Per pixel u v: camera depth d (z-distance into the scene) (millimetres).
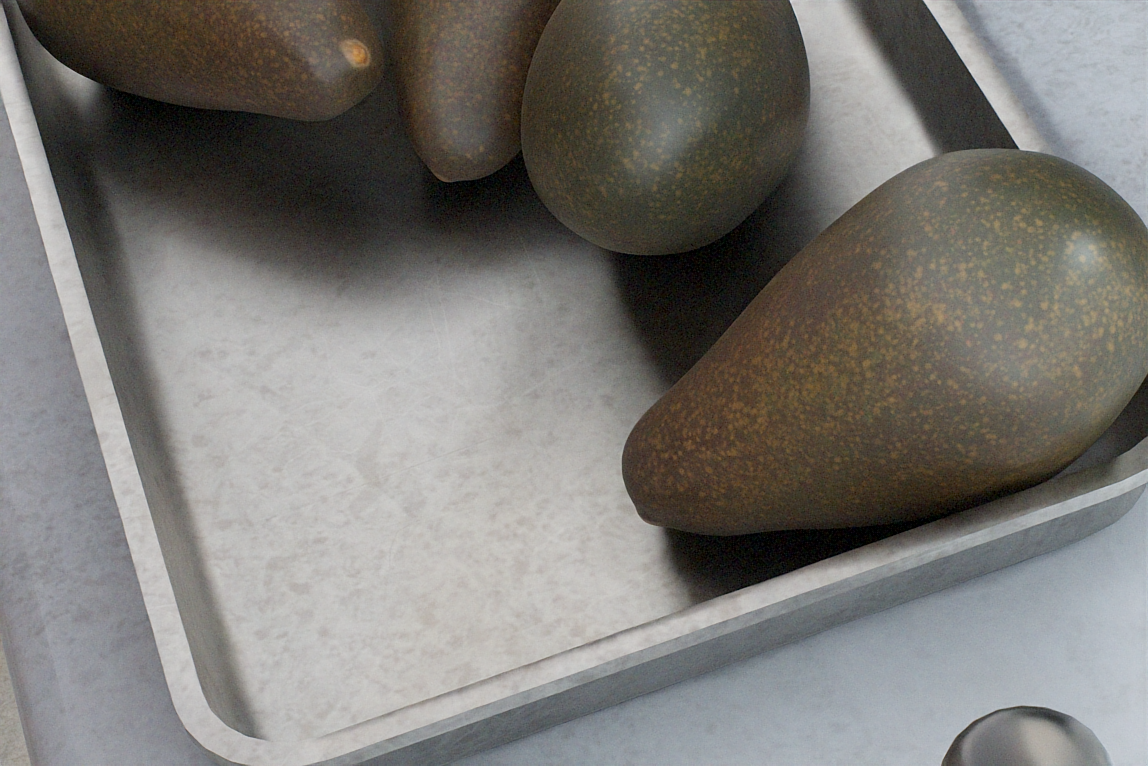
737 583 605
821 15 717
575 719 589
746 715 584
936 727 575
